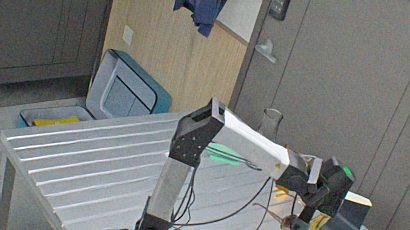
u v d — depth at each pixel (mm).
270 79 2405
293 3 2277
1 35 3137
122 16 3356
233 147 1334
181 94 2971
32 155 1795
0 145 3073
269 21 2385
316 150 2242
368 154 2058
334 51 2140
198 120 1351
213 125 1285
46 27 3289
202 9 2551
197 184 1896
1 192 1941
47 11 3241
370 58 2023
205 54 2798
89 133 1983
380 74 1996
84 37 3491
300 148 2305
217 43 2724
